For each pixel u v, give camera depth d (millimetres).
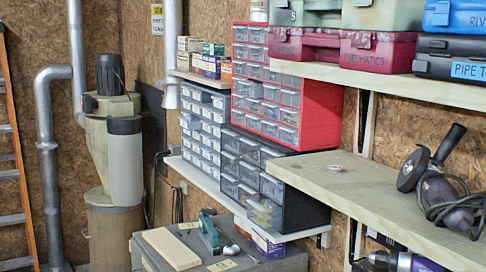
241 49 1737
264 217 1585
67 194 3656
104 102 2952
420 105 1275
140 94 3175
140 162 2966
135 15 3266
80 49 3286
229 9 2122
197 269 1582
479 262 831
